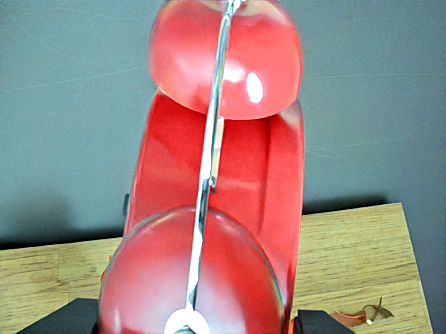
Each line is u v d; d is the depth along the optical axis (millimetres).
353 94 594
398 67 576
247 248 165
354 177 683
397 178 694
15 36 499
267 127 210
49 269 655
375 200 717
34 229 678
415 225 765
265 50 190
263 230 191
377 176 687
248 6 200
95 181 635
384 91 596
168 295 158
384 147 654
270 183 196
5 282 647
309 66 563
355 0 517
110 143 600
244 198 195
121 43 519
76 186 637
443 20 542
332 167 666
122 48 523
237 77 187
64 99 554
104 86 549
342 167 668
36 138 582
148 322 158
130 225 189
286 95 197
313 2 514
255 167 200
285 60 194
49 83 538
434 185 712
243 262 162
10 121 563
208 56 186
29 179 621
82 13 493
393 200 722
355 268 654
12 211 652
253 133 208
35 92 543
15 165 604
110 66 535
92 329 167
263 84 190
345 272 652
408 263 656
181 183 195
